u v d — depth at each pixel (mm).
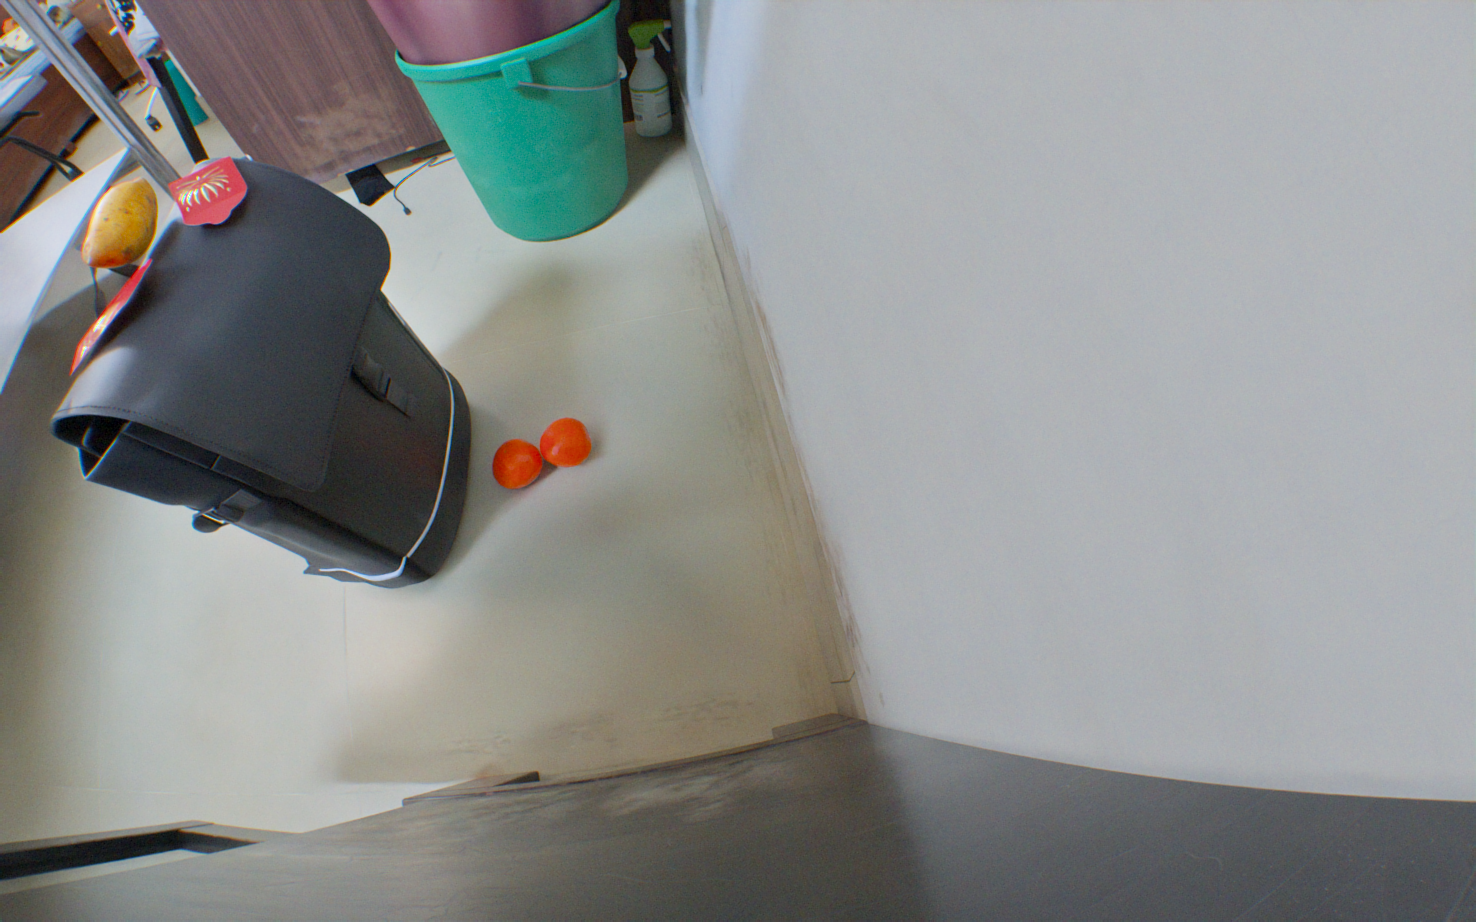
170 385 242
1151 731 123
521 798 346
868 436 332
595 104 653
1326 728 69
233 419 284
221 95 601
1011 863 92
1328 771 67
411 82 760
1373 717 59
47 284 577
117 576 592
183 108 892
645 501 673
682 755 559
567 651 600
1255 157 66
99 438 238
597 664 596
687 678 593
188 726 518
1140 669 127
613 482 682
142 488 251
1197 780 104
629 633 611
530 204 748
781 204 408
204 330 269
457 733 555
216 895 111
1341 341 61
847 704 519
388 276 824
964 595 238
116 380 216
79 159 1243
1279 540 80
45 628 539
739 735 570
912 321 235
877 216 242
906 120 188
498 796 369
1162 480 112
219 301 282
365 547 476
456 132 614
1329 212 56
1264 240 71
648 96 877
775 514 670
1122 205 103
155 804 465
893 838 131
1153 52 78
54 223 661
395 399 483
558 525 658
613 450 699
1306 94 52
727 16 419
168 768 490
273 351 319
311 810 500
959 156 162
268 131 708
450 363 750
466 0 425
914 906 87
